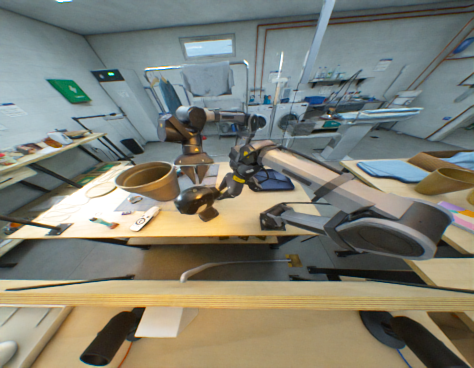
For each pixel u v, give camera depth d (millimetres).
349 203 162
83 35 2260
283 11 1937
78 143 1594
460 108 2357
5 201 1431
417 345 209
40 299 210
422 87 2821
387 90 2953
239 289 247
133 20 1907
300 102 2629
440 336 270
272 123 3045
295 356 260
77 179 1923
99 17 1778
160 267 1056
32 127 1648
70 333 302
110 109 2680
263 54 2466
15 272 1085
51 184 1786
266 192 660
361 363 250
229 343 278
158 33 2242
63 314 319
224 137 3696
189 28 2195
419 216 130
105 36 2270
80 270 1071
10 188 1467
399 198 148
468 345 468
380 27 2187
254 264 1036
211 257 1097
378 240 142
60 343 291
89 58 2342
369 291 228
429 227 122
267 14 1990
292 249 1113
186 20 2005
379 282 344
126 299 204
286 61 2551
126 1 1505
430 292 219
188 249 1162
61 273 1060
